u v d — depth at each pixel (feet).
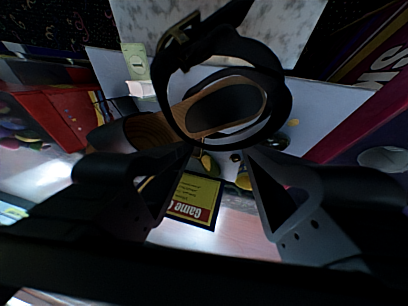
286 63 0.974
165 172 0.271
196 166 1.846
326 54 2.169
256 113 0.443
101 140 0.462
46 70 1.339
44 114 1.249
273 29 0.869
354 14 2.146
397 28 1.158
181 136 0.235
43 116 1.248
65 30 3.448
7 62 1.110
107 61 1.097
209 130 0.485
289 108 0.236
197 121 0.469
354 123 1.218
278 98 0.264
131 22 1.036
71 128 1.508
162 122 0.516
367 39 1.442
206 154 1.565
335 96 0.873
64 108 1.377
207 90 0.413
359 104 0.870
